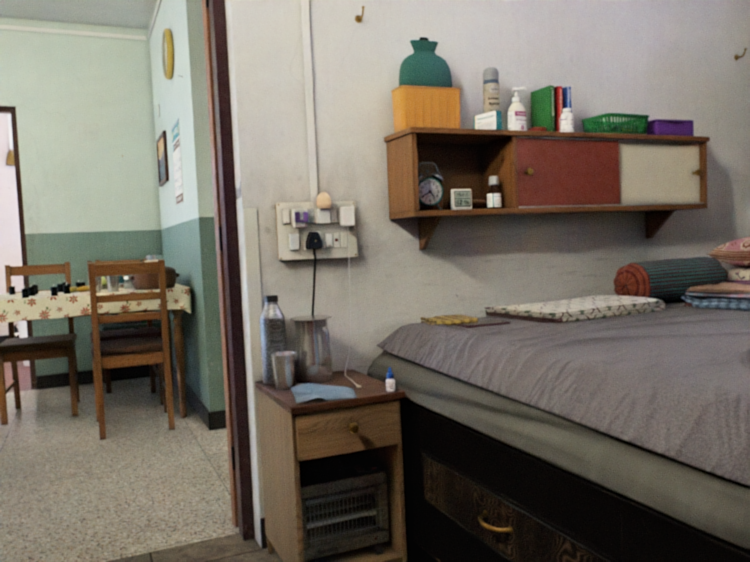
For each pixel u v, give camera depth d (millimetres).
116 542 2244
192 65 3488
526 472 1413
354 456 2218
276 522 1990
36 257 4879
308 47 2145
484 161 2412
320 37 2172
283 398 1850
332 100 2196
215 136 2225
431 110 2215
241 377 2190
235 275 2170
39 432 3701
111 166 5061
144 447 3328
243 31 2071
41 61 4845
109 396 4561
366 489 1925
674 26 2789
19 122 4803
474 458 1605
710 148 2900
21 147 4814
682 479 1063
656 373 1284
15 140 4823
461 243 2414
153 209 5194
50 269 4344
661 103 2776
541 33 2521
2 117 7543
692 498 1031
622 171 2471
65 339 4041
